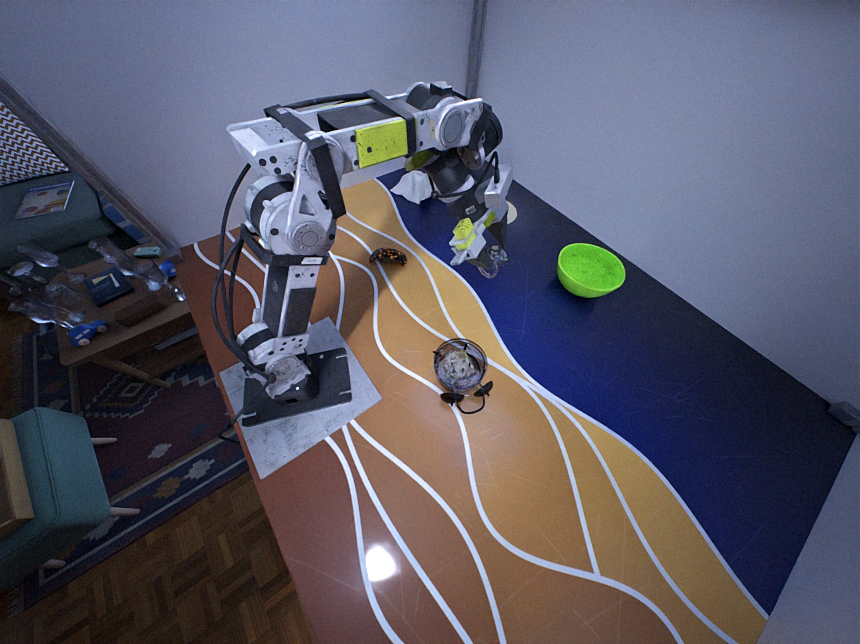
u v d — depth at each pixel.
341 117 0.302
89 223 1.392
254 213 0.303
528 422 0.568
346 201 0.902
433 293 0.726
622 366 0.641
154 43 0.509
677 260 0.717
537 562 0.454
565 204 0.890
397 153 0.332
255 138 0.260
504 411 0.577
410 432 0.548
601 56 0.631
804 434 0.578
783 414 0.598
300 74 0.663
